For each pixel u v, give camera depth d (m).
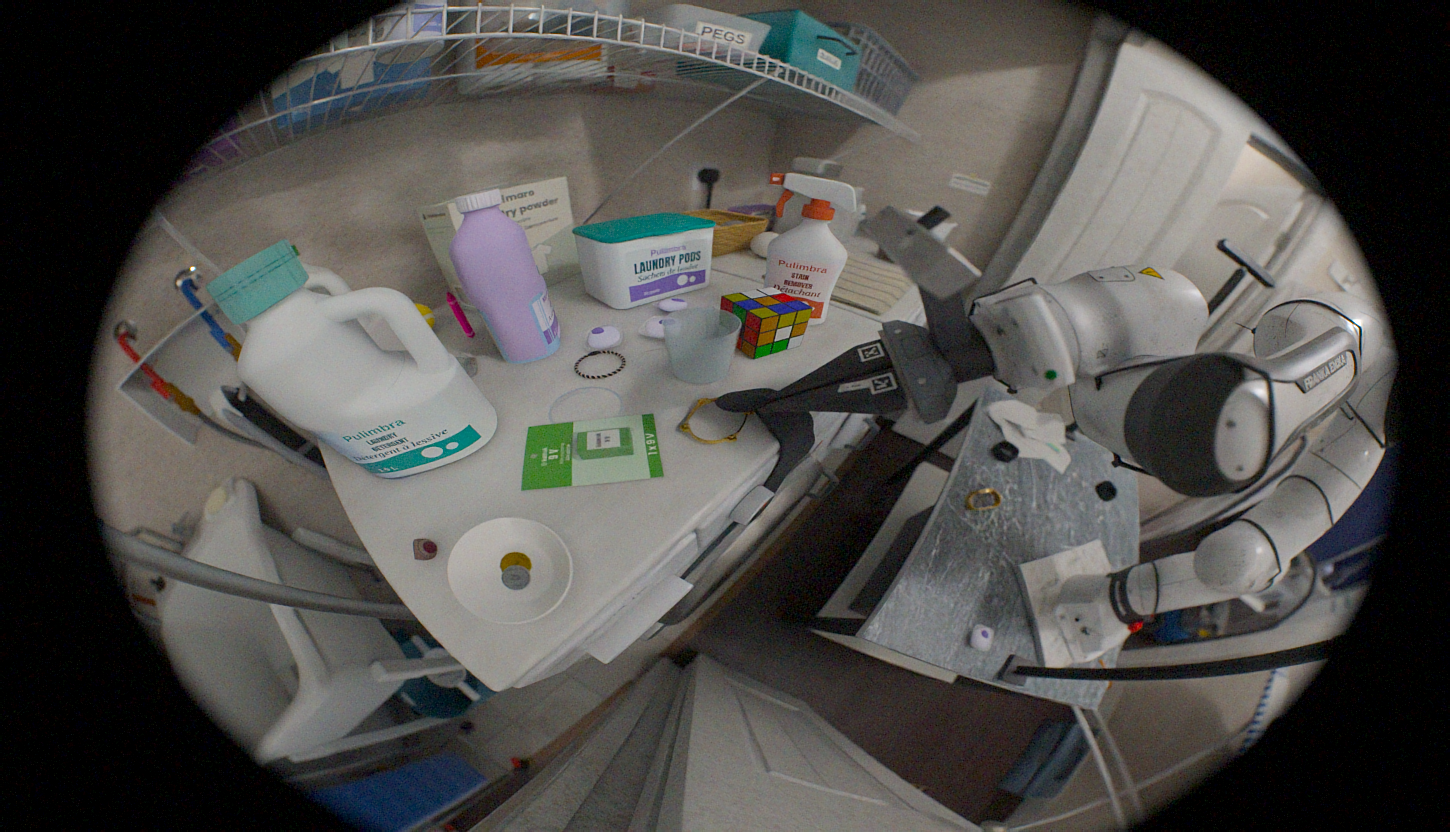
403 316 0.167
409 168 0.288
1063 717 0.607
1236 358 0.069
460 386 0.239
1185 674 0.103
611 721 0.287
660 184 0.754
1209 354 0.083
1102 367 0.172
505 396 0.336
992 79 0.343
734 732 0.297
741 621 0.984
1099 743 0.382
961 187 0.733
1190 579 0.226
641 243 0.384
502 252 0.245
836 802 0.142
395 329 0.172
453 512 0.240
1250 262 0.175
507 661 0.165
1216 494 0.087
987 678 0.352
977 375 0.217
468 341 0.401
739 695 0.553
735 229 0.589
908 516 1.063
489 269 0.253
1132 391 0.134
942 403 0.208
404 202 0.338
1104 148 0.318
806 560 1.154
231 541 0.224
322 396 0.146
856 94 0.409
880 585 0.787
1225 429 0.073
